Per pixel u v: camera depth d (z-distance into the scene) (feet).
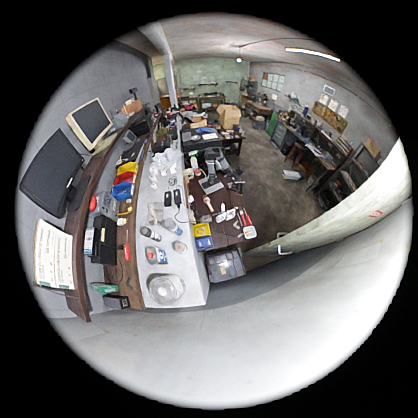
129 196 2.161
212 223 3.282
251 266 5.130
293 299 1.011
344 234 1.571
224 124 6.845
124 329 0.642
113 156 2.397
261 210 6.420
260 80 7.567
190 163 4.161
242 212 3.387
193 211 3.163
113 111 1.844
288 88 5.240
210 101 12.893
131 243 1.786
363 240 0.913
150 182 3.192
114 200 1.961
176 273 2.158
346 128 2.654
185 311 1.584
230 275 3.670
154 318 1.213
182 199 2.916
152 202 2.853
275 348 0.340
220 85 10.406
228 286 3.068
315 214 6.280
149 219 2.624
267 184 7.245
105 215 1.614
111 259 1.457
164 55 2.071
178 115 5.479
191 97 11.080
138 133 3.397
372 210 0.482
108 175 2.223
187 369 0.240
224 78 9.273
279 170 7.896
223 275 3.812
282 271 2.672
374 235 0.615
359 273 0.438
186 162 4.152
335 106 2.406
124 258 1.652
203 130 3.736
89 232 1.173
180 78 8.253
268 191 6.999
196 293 1.983
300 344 0.252
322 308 0.495
